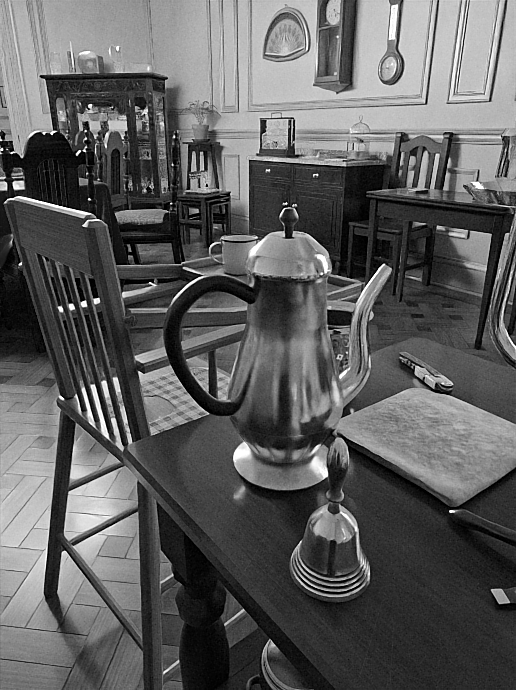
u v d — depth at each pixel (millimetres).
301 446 447
